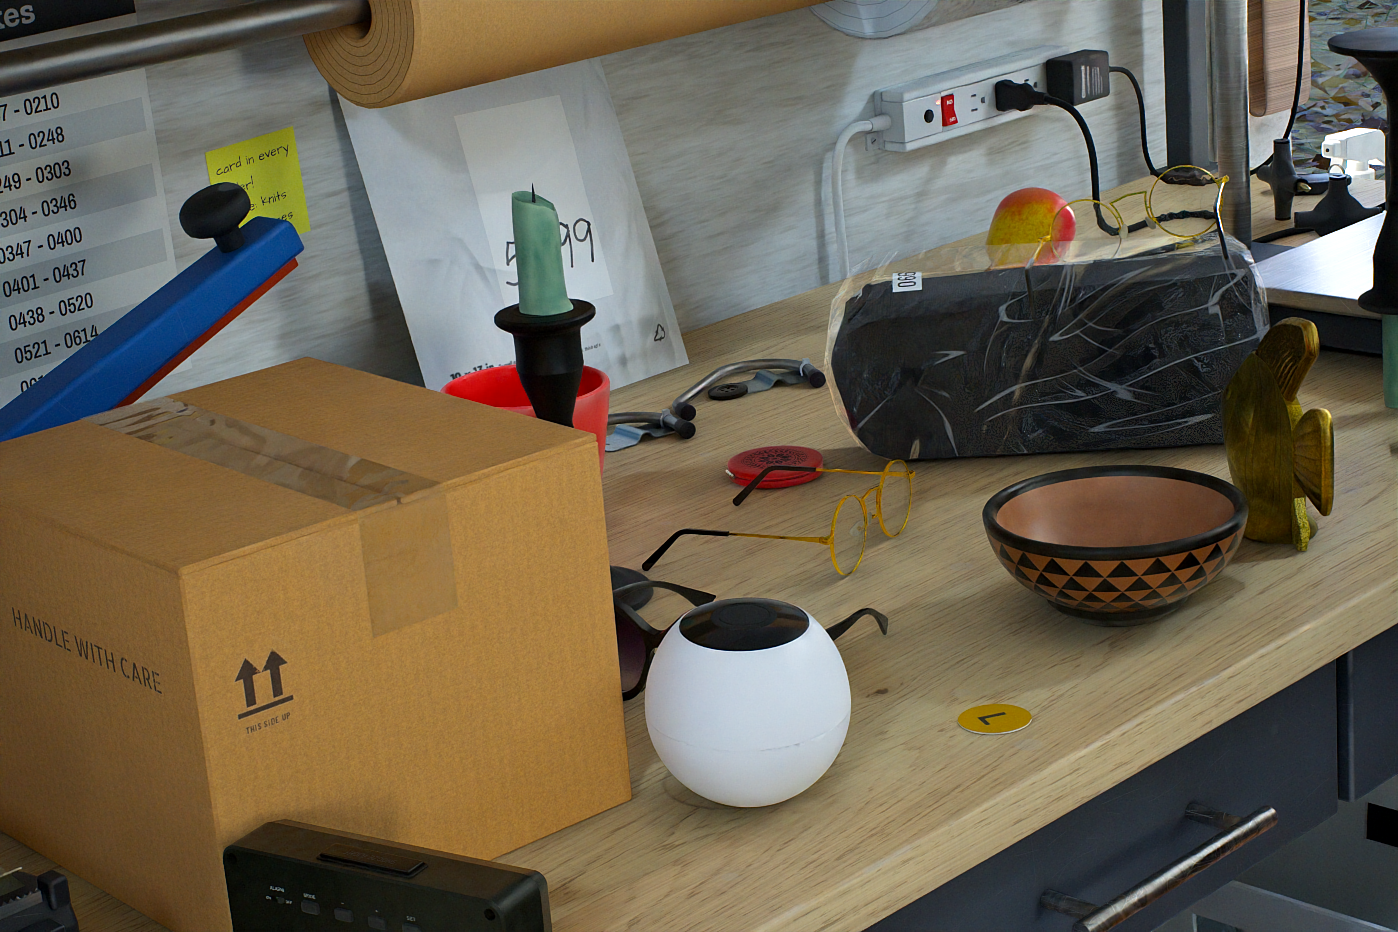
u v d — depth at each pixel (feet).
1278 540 5.380
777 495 5.924
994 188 8.219
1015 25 8.168
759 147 7.477
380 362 6.661
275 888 3.886
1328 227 7.400
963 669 4.908
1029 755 4.533
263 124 6.308
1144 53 8.640
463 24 5.612
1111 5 8.482
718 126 7.352
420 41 5.547
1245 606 5.086
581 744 4.396
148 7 6.042
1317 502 5.194
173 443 4.447
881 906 4.222
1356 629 5.094
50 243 5.956
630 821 4.416
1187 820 4.991
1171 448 6.011
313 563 3.994
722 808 4.434
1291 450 5.288
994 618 5.132
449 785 4.233
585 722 4.393
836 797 4.439
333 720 4.067
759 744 4.254
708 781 4.309
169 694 3.970
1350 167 9.544
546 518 4.266
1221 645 4.916
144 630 3.978
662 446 6.330
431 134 6.447
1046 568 4.902
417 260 6.430
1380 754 5.448
